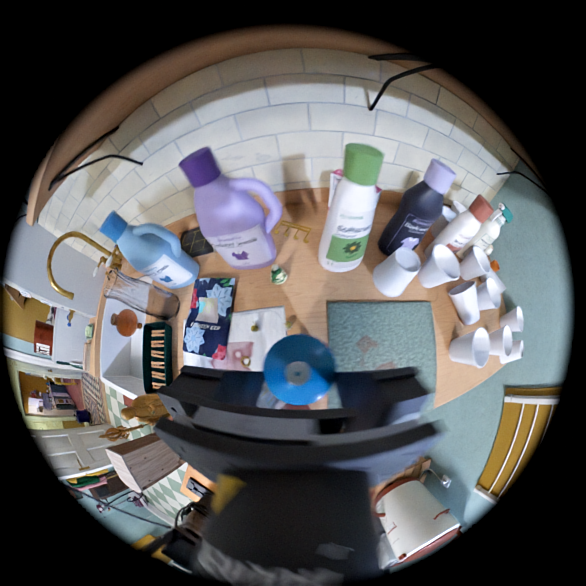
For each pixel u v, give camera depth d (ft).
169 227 1.435
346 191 0.563
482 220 0.435
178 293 1.309
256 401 0.393
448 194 0.920
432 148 0.528
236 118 0.542
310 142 0.786
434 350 0.890
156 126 0.367
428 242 1.136
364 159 0.380
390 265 0.885
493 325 0.796
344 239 0.819
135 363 2.101
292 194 1.290
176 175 0.877
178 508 2.265
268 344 1.087
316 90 0.351
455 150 0.401
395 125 0.482
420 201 0.584
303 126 0.652
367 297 1.087
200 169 0.448
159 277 1.054
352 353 0.989
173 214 1.298
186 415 0.167
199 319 1.175
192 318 1.181
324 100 0.425
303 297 1.146
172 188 0.991
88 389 4.481
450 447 1.210
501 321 0.742
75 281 1.062
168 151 0.627
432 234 1.146
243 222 0.764
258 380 0.429
